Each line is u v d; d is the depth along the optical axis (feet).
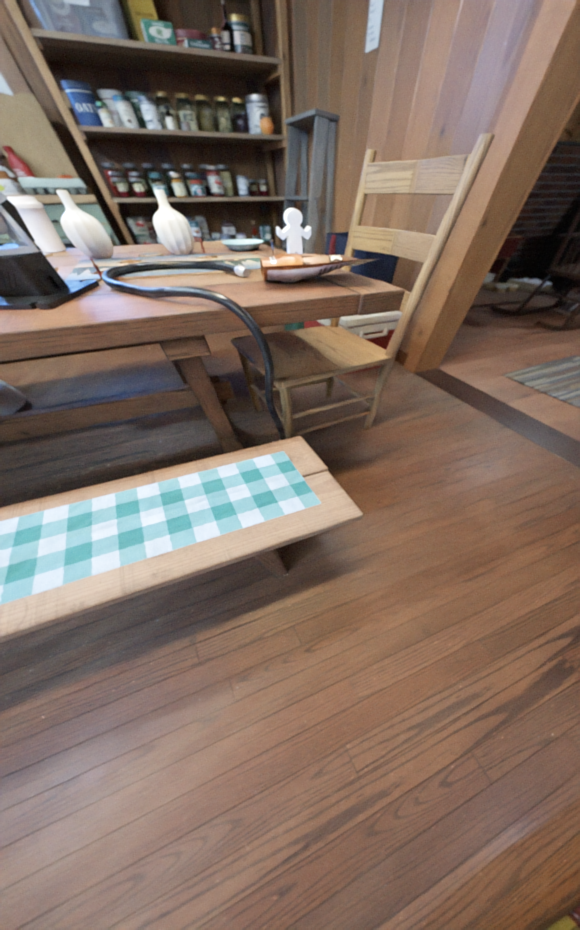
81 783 1.695
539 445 3.918
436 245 2.112
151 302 1.391
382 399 4.786
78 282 1.582
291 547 2.810
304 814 1.609
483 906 1.402
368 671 2.086
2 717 1.908
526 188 3.179
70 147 5.267
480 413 4.481
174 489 1.675
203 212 6.702
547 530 2.944
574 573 2.614
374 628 2.291
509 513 3.100
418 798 1.651
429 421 4.330
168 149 5.700
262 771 1.728
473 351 6.194
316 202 5.205
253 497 1.632
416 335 4.968
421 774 1.718
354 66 3.827
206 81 5.172
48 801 1.646
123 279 1.747
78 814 1.611
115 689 2.014
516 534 2.911
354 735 1.841
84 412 2.857
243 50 4.778
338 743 1.815
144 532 1.467
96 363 5.804
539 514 3.088
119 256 2.364
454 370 5.546
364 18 3.455
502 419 4.359
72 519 1.524
